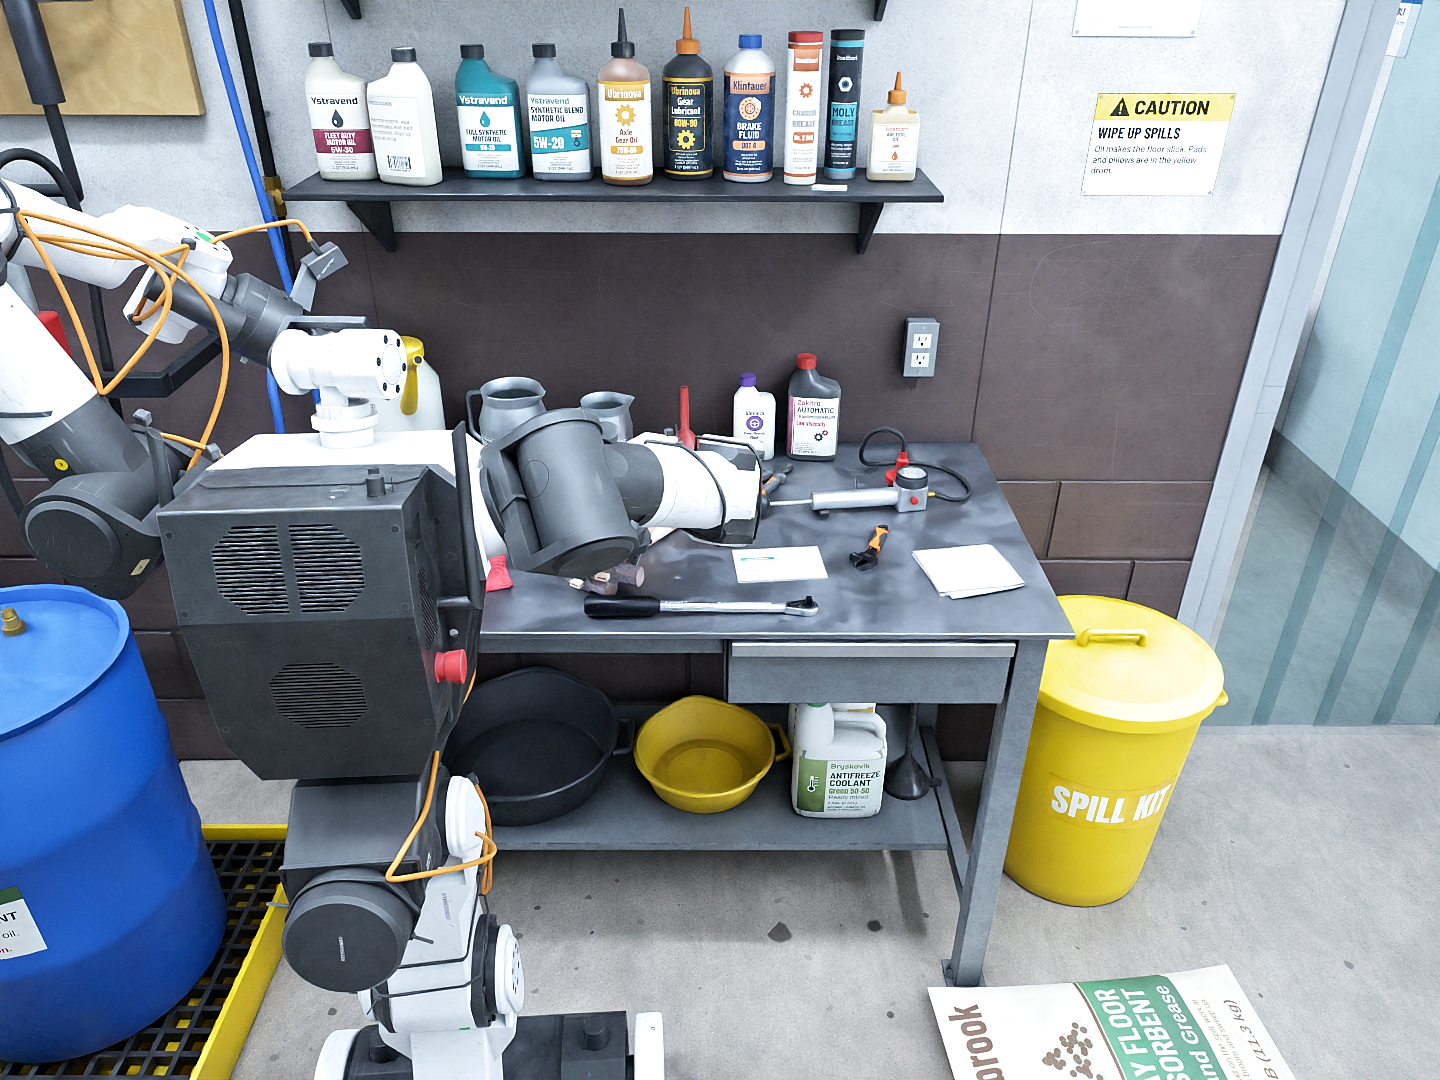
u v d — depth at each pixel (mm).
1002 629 1603
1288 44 1807
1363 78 1834
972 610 1648
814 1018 2018
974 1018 1960
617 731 2257
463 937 1280
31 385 919
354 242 1979
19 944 1681
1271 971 2113
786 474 2062
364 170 1779
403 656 903
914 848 2138
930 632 1595
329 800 1021
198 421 2167
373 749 965
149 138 1883
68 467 951
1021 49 1810
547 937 2179
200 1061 1810
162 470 912
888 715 2482
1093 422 2171
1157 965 2125
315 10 1778
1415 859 2372
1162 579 2366
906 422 2170
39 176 1917
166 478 916
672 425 2173
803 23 1789
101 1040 1839
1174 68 1826
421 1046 1410
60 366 942
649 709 2499
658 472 1075
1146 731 1933
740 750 2368
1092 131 1878
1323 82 1838
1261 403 2148
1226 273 2011
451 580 991
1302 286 2023
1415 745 2707
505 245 1982
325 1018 2015
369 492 868
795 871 2335
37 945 1695
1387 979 2098
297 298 1198
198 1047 1929
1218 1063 1856
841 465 2098
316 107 1728
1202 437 2189
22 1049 1802
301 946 963
